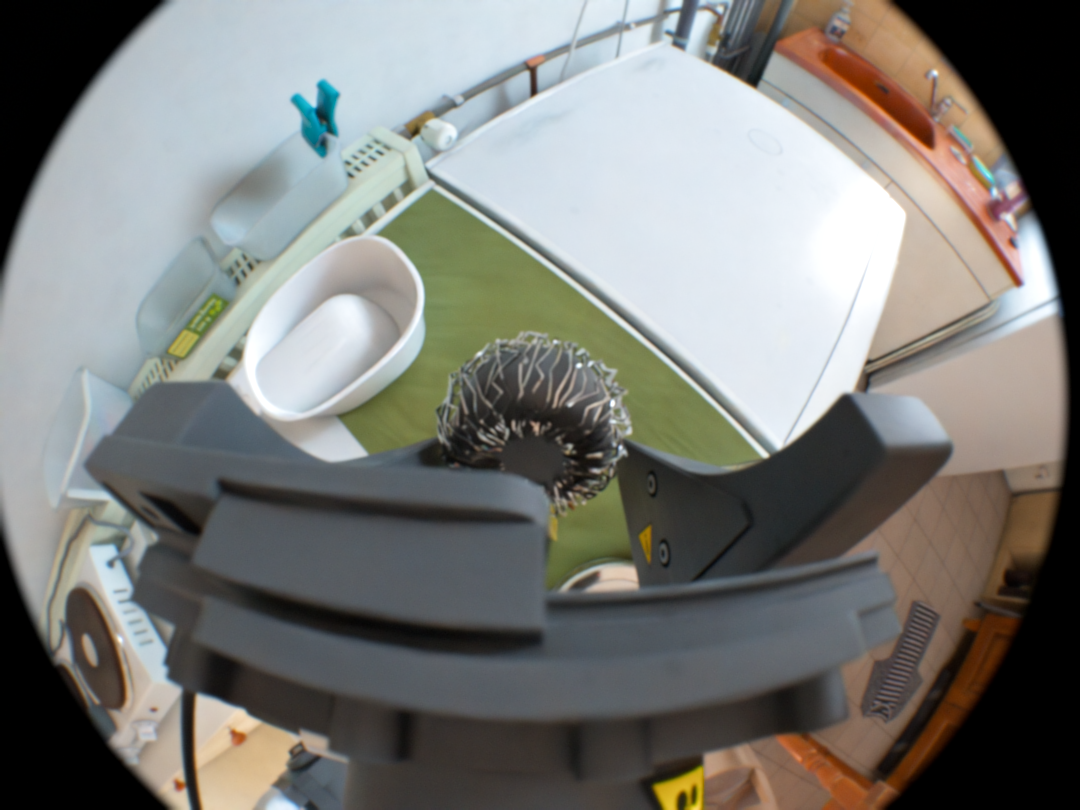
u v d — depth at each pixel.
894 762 0.665
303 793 0.116
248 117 0.245
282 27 0.192
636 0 0.445
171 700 0.234
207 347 0.310
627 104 0.434
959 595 0.909
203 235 0.299
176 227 0.262
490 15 0.337
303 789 0.118
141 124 0.157
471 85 0.430
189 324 0.272
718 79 0.461
